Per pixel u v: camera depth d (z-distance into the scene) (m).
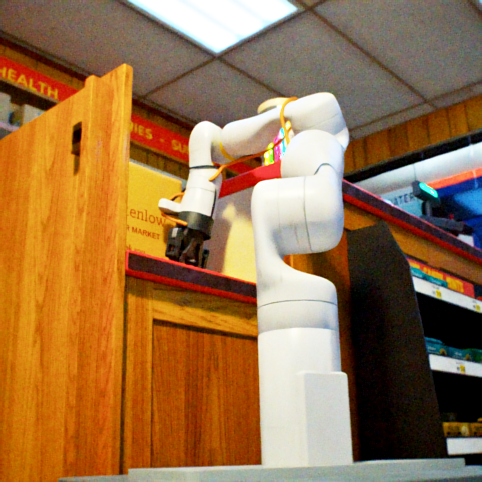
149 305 1.021
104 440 0.897
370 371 1.392
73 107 1.148
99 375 0.931
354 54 3.540
